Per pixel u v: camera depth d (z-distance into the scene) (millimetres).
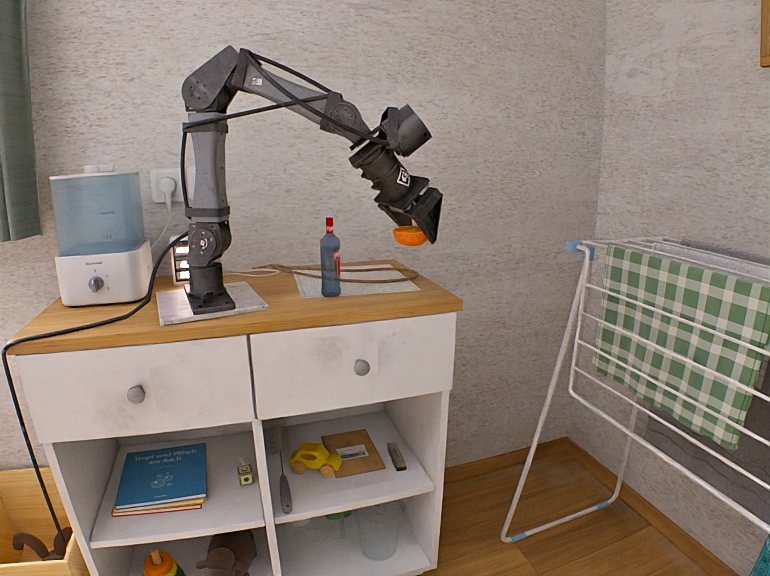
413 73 1127
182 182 753
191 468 984
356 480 1016
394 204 791
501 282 1363
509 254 1348
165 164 998
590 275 1472
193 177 1015
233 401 771
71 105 899
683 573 1021
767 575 532
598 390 1464
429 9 1097
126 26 895
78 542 757
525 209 1328
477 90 1192
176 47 942
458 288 1320
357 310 805
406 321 839
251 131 1042
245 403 779
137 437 1114
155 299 865
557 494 1394
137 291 835
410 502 1173
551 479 1470
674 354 706
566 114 1297
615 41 1245
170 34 930
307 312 794
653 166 1183
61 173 927
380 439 1178
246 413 784
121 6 880
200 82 707
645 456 1266
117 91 925
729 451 843
